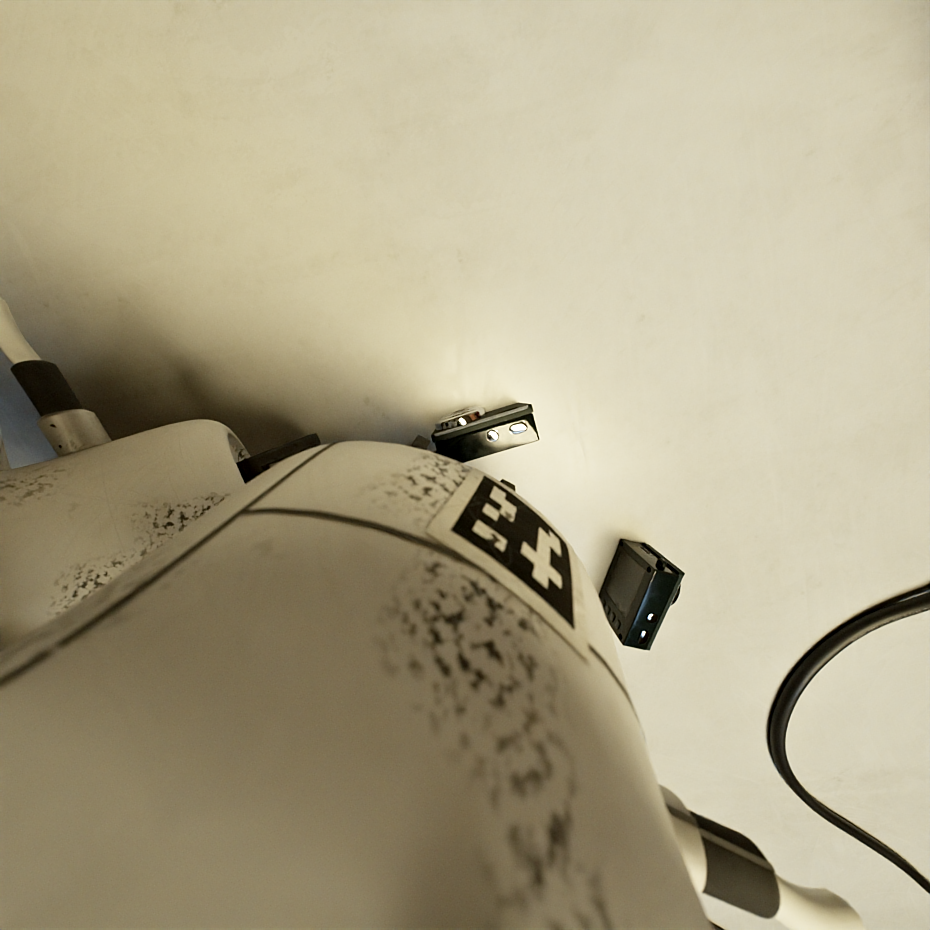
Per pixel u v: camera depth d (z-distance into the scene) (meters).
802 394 0.149
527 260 0.140
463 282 0.144
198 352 0.156
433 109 0.129
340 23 0.124
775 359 0.146
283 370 0.156
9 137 0.138
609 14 0.120
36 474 0.074
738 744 0.198
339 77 0.128
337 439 0.163
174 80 0.130
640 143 0.129
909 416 0.149
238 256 0.145
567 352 0.149
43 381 0.080
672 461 0.159
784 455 0.156
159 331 0.154
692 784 0.207
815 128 0.126
